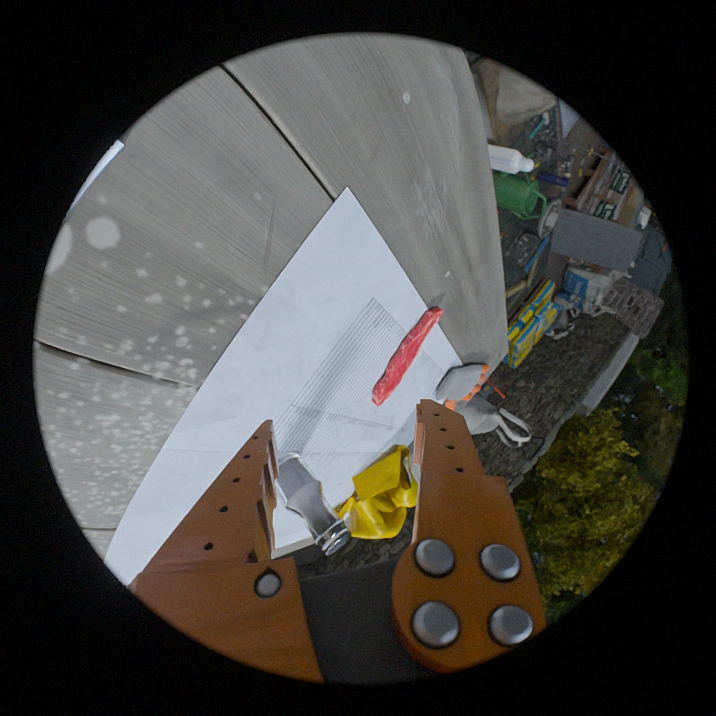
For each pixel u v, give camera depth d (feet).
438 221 0.829
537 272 11.336
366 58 0.430
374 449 1.560
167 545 0.167
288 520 1.350
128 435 0.550
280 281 0.597
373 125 0.526
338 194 0.572
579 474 26.787
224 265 0.504
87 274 0.364
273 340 0.674
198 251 0.460
